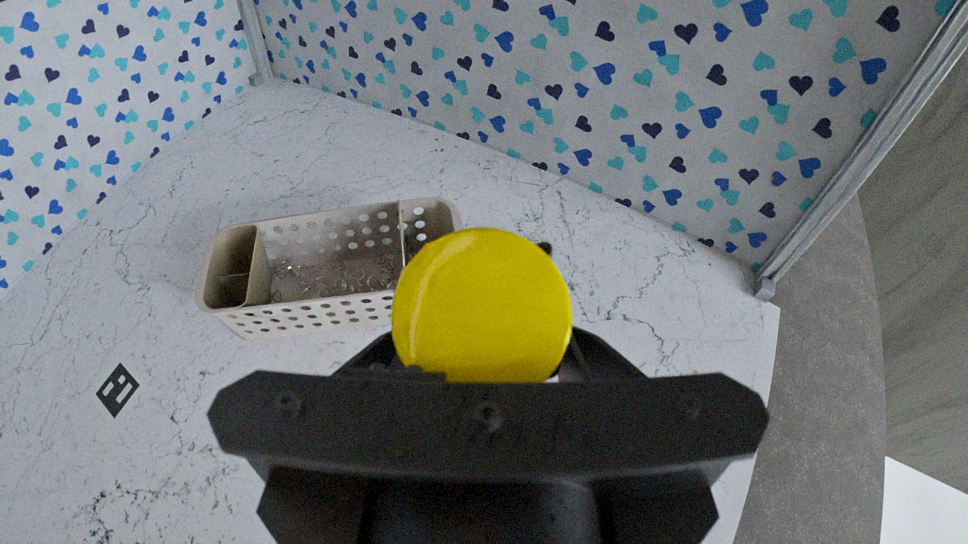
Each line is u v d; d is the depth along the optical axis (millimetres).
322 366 512
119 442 415
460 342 90
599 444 66
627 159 632
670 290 601
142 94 670
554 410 72
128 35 579
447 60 669
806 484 1113
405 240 597
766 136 470
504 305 90
